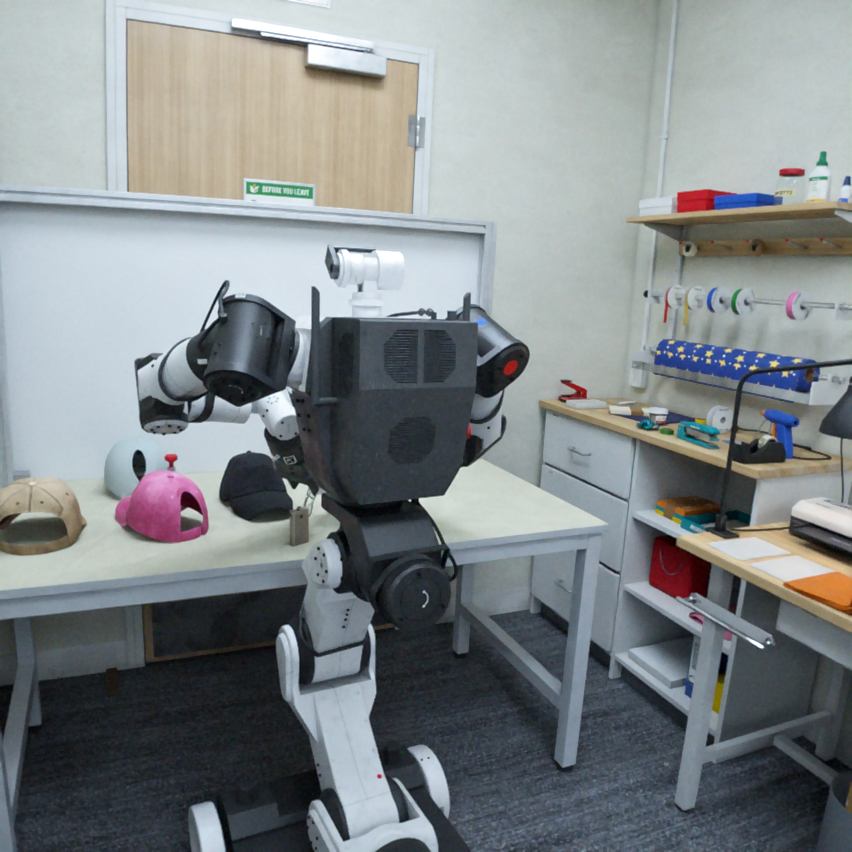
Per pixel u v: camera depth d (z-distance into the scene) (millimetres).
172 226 1958
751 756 2088
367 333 1024
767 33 2220
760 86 2260
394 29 2312
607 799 1891
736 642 1967
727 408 2284
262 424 2178
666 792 1924
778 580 1479
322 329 1111
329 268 1216
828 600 1359
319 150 2294
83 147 2040
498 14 2436
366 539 1141
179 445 2091
